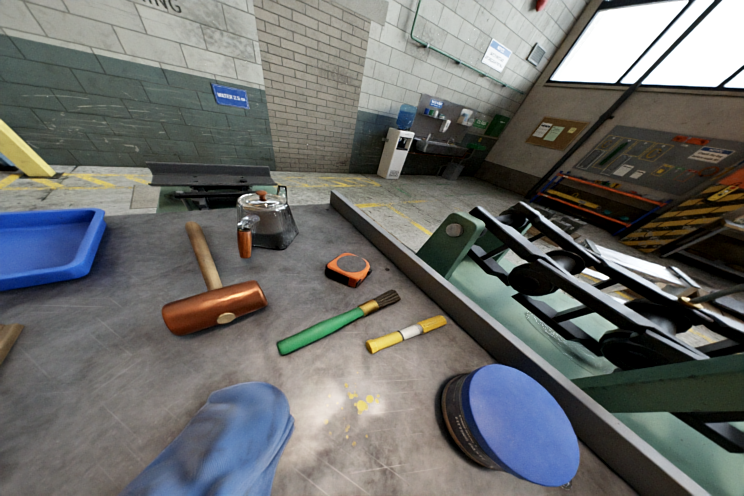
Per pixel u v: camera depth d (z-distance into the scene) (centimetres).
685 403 22.5
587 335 39.8
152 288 30.7
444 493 19.1
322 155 319.9
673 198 321.5
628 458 21.4
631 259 105.3
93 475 16.4
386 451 20.7
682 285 91.6
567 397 24.6
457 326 35.4
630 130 334.4
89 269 30.7
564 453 18.0
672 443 35.9
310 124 278.3
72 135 191.6
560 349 48.4
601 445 23.1
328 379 25.1
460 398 22.0
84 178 190.8
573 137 389.2
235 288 27.5
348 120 297.5
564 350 48.4
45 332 23.6
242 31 191.2
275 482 17.8
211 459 16.0
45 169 178.0
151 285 31.0
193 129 227.4
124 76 180.0
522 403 20.8
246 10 183.2
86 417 18.8
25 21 143.7
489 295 59.8
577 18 343.5
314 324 30.7
